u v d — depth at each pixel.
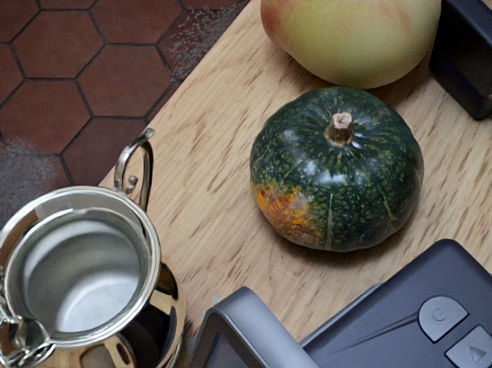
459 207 0.397
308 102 0.373
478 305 0.275
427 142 0.414
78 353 0.315
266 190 0.367
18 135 1.525
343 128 0.354
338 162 0.357
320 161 0.357
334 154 0.359
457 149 0.411
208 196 0.410
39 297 0.359
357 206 0.354
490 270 0.382
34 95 1.563
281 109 0.377
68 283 0.368
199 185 0.413
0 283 0.306
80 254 0.365
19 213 0.317
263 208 0.374
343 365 0.269
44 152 1.504
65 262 0.364
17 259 0.315
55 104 1.550
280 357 0.260
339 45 0.382
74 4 1.656
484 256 0.385
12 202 1.461
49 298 0.363
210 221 0.404
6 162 1.499
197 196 0.410
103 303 0.367
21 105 1.555
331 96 0.374
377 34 0.375
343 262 0.389
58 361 0.320
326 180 0.353
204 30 1.603
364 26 0.374
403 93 0.428
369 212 0.356
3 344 0.297
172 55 1.581
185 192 0.412
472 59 0.389
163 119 0.432
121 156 0.310
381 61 0.384
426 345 0.270
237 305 0.268
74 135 1.516
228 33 0.454
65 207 0.320
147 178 0.335
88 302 0.368
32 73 1.586
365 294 0.371
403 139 0.366
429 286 0.279
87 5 1.652
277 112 0.377
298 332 0.375
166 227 0.404
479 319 0.272
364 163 0.356
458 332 0.271
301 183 0.355
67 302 0.367
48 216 0.320
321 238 0.363
